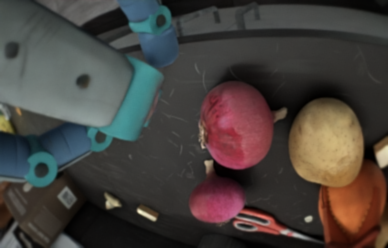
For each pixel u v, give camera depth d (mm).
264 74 179
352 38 128
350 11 505
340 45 131
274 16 426
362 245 103
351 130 121
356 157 124
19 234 546
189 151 280
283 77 173
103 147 80
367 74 130
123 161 375
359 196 130
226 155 155
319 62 149
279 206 273
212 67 197
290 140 168
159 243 541
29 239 533
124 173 404
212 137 160
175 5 1073
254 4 350
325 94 162
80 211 689
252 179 262
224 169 273
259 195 276
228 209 223
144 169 358
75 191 675
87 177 541
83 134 70
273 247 361
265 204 283
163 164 323
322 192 173
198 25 470
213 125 156
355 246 107
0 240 526
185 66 209
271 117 157
